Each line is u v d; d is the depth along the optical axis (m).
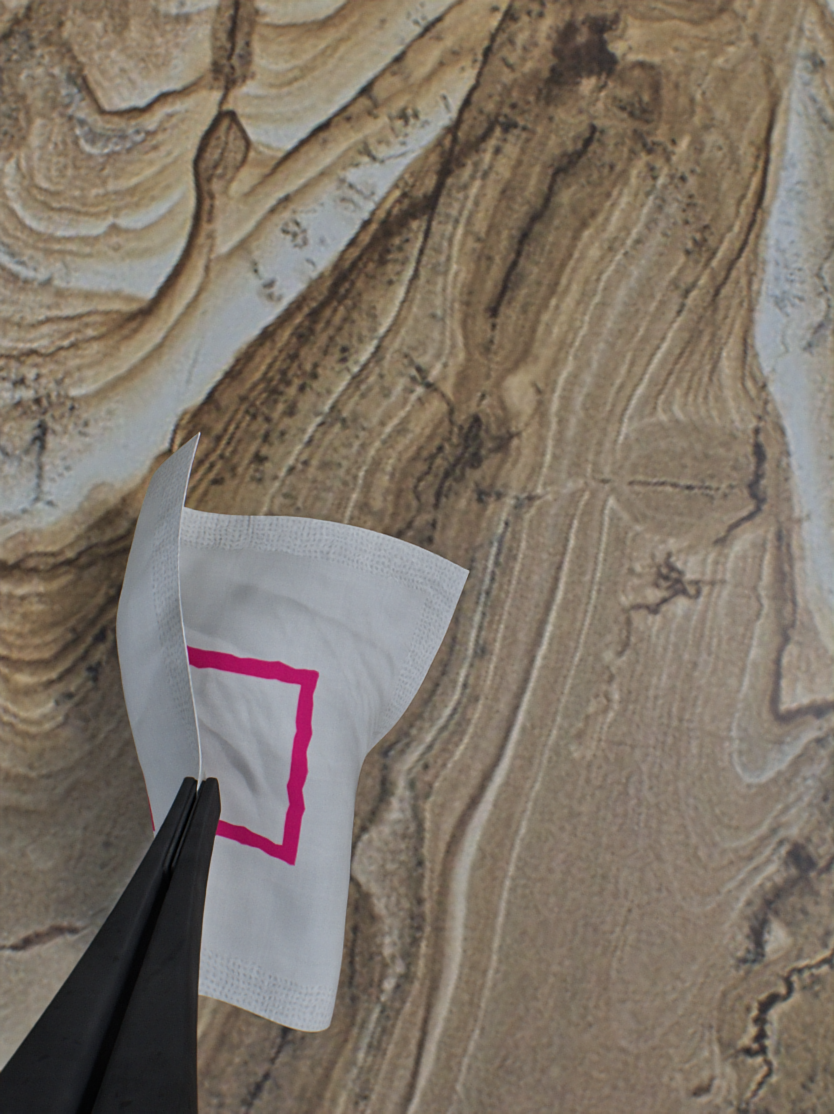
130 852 0.394
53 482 0.408
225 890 0.363
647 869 0.394
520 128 0.422
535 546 0.406
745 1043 0.387
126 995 0.225
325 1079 0.386
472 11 0.427
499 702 0.400
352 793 0.362
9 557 0.405
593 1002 0.389
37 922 0.391
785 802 0.396
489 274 0.416
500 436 0.410
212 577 0.359
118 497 0.407
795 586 0.404
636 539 0.406
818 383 0.412
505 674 0.401
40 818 0.395
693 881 0.393
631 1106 0.385
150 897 0.245
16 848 0.394
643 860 0.394
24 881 0.393
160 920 0.236
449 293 0.416
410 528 0.406
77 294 0.415
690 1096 0.385
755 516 0.407
